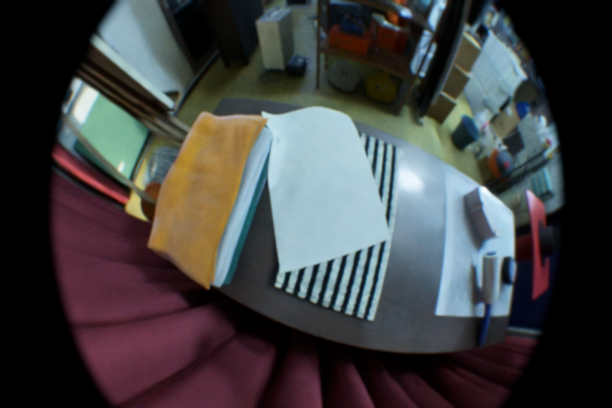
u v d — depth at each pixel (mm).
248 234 290
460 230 270
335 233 280
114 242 252
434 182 302
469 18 288
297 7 1996
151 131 1309
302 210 292
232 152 263
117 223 405
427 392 205
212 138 276
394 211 286
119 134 884
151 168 1220
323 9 1313
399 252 270
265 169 293
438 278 251
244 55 1373
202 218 235
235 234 245
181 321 215
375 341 233
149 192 810
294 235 282
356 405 173
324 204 294
